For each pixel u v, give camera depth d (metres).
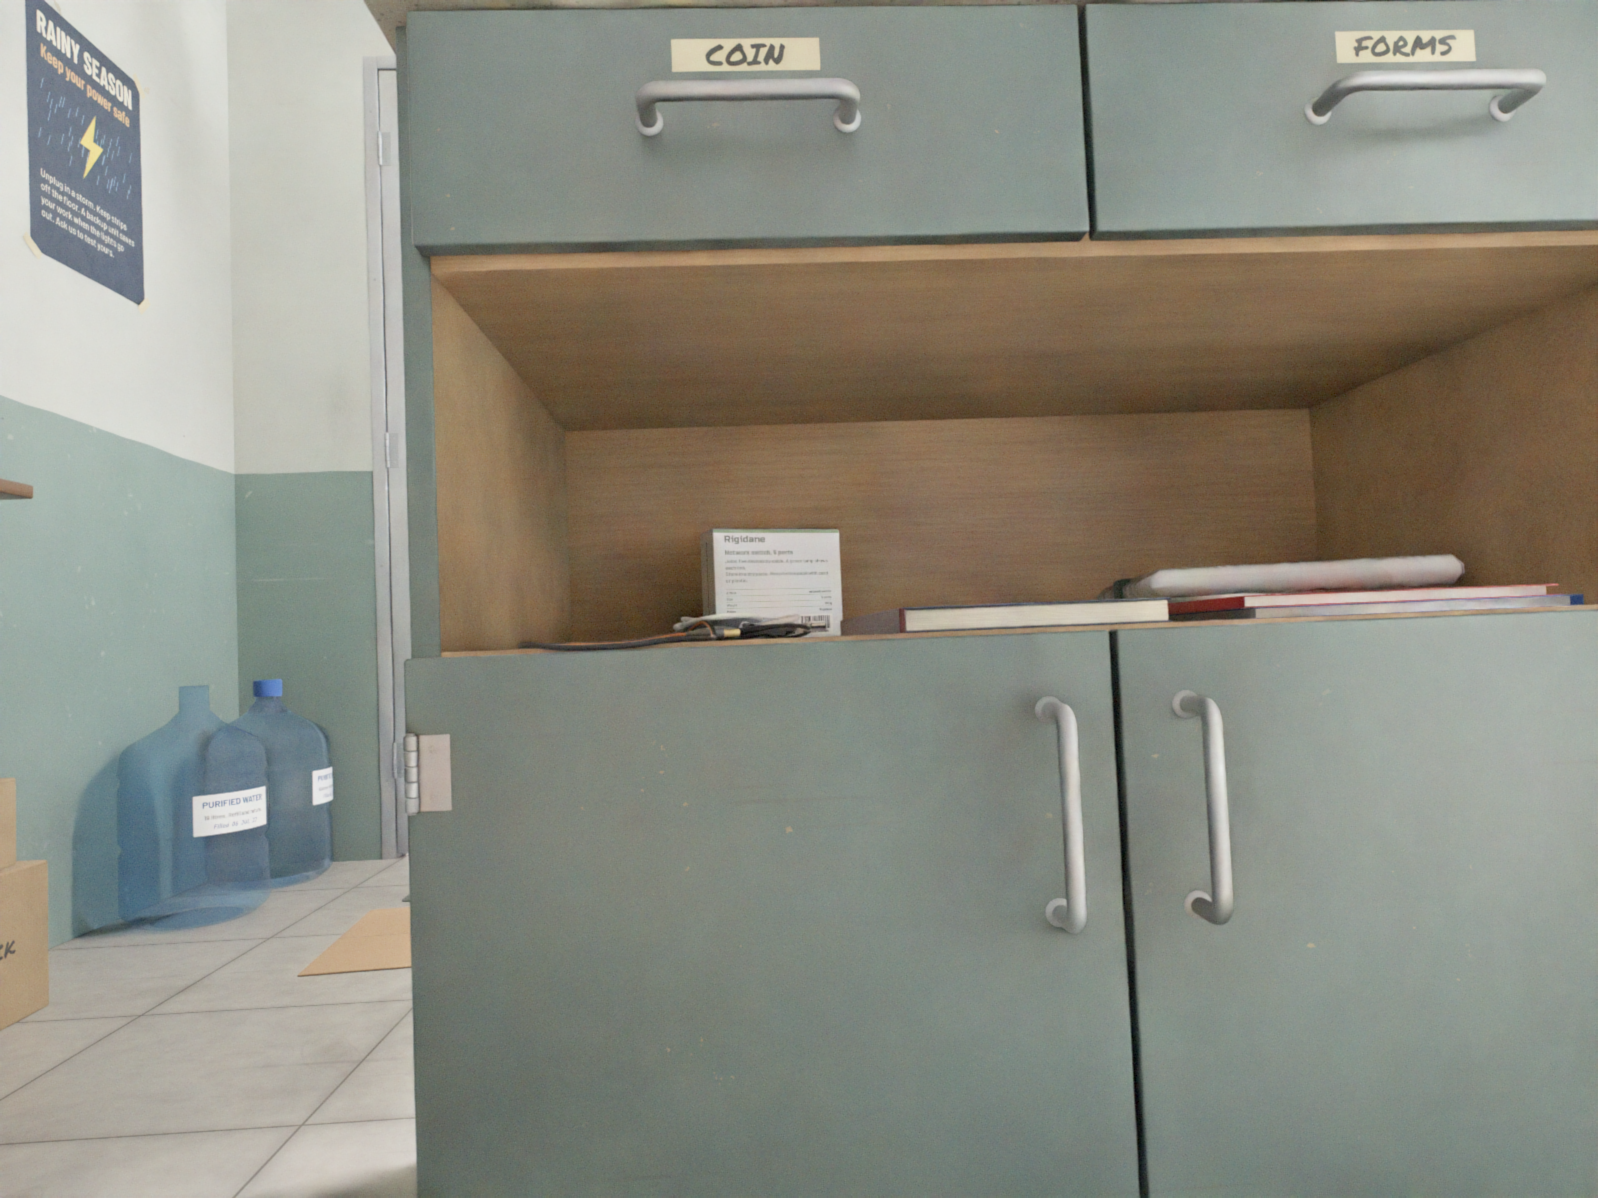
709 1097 0.593
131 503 2.179
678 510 1.088
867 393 0.976
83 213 2.054
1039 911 0.607
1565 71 0.648
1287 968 0.613
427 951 0.589
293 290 2.654
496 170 0.611
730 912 0.598
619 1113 0.590
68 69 2.025
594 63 0.617
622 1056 0.591
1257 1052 0.609
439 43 0.613
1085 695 0.614
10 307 1.839
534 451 0.921
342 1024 1.412
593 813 0.597
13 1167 1.037
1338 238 0.656
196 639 2.414
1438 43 0.644
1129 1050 0.606
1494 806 0.623
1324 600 0.693
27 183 1.896
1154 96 0.634
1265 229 0.636
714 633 0.701
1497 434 0.846
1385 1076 0.612
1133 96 0.633
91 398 2.058
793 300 0.707
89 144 2.082
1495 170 0.642
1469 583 0.886
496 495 0.772
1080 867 0.570
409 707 0.595
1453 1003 0.617
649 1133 0.590
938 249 0.643
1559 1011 0.619
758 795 0.602
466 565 0.682
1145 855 0.612
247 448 2.630
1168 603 0.784
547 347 0.790
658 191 0.616
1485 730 0.625
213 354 2.544
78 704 1.981
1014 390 0.989
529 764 0.596
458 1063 0.587
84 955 1.818
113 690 2.092
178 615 2.341
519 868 0.593
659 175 0.616
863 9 0.627
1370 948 0.616
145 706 2.200
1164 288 0.714
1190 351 0.877
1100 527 1.109
